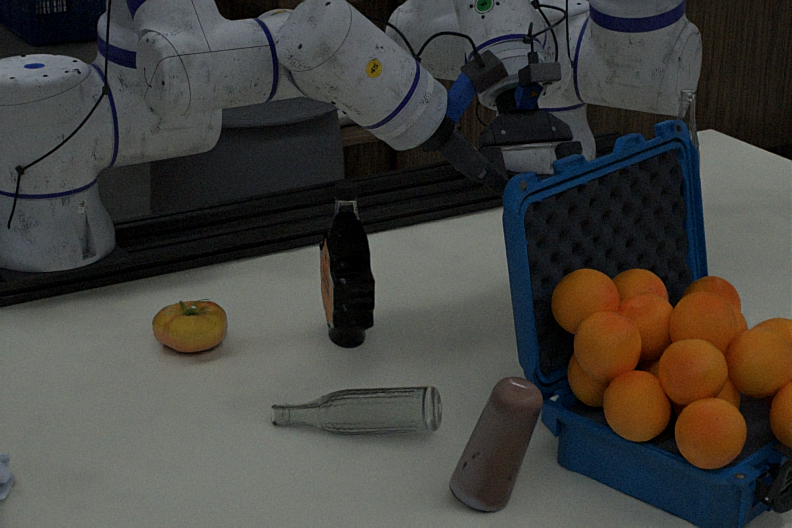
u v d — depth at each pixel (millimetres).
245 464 1848
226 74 1769
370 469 1839
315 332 2196
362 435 1917
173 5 1775
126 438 1905
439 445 1895
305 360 2112
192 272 2397
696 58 2626
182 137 2330
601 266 1900
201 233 2535
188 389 2029
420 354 2132
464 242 2523
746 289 2352
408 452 1878
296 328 2208
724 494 1688
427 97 1774
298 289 2338
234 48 1774
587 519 1740
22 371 2074
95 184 2316
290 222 2488
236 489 1794
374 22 4524
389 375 2071
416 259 2453
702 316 1740
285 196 2601
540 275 1821
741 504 1706
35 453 1868
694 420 1652
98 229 2310
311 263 2434
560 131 2008
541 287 1842
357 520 1734
